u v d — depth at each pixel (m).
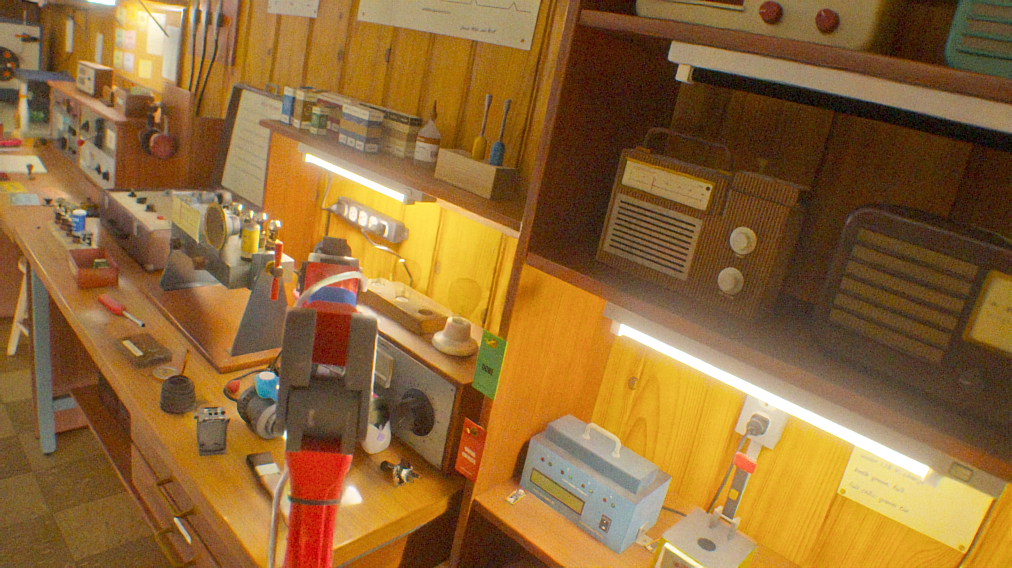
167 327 1.371
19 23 3.447
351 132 1.465
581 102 0.876
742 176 0.785
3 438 1.967
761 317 0.808
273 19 1.953
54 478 1.864
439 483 1.070
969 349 0.613
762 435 1.017
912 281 0.644
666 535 0.877
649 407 1.197
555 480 1.025
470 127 1.435
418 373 1.099
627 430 1.235
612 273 0.882
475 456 0.978
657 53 0.974
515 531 0.966
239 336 1.278
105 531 1.725
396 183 1.317
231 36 2.112
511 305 0.925
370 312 1.230
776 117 0.995
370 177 1.373
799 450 1.016
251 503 0.919
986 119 0.541
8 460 1.880
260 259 1.300
